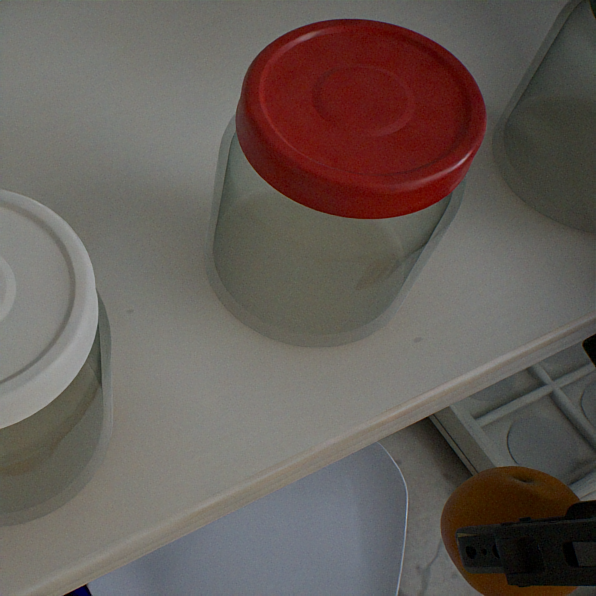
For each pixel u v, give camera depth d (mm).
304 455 231
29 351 166
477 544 377
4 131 295
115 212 275
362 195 185
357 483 725
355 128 193
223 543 705
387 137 192
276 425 235
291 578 688
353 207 189
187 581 690
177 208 275
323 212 193
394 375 241
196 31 318
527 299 253
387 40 208
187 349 248
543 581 325
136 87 304
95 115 298
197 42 315
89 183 282
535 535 327
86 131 294
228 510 237
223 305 255
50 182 283
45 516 224
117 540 220
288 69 204
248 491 228
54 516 224
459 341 246
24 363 165
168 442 233
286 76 203
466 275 258
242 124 201
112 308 256
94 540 220
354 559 695
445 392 241
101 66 310
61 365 165
